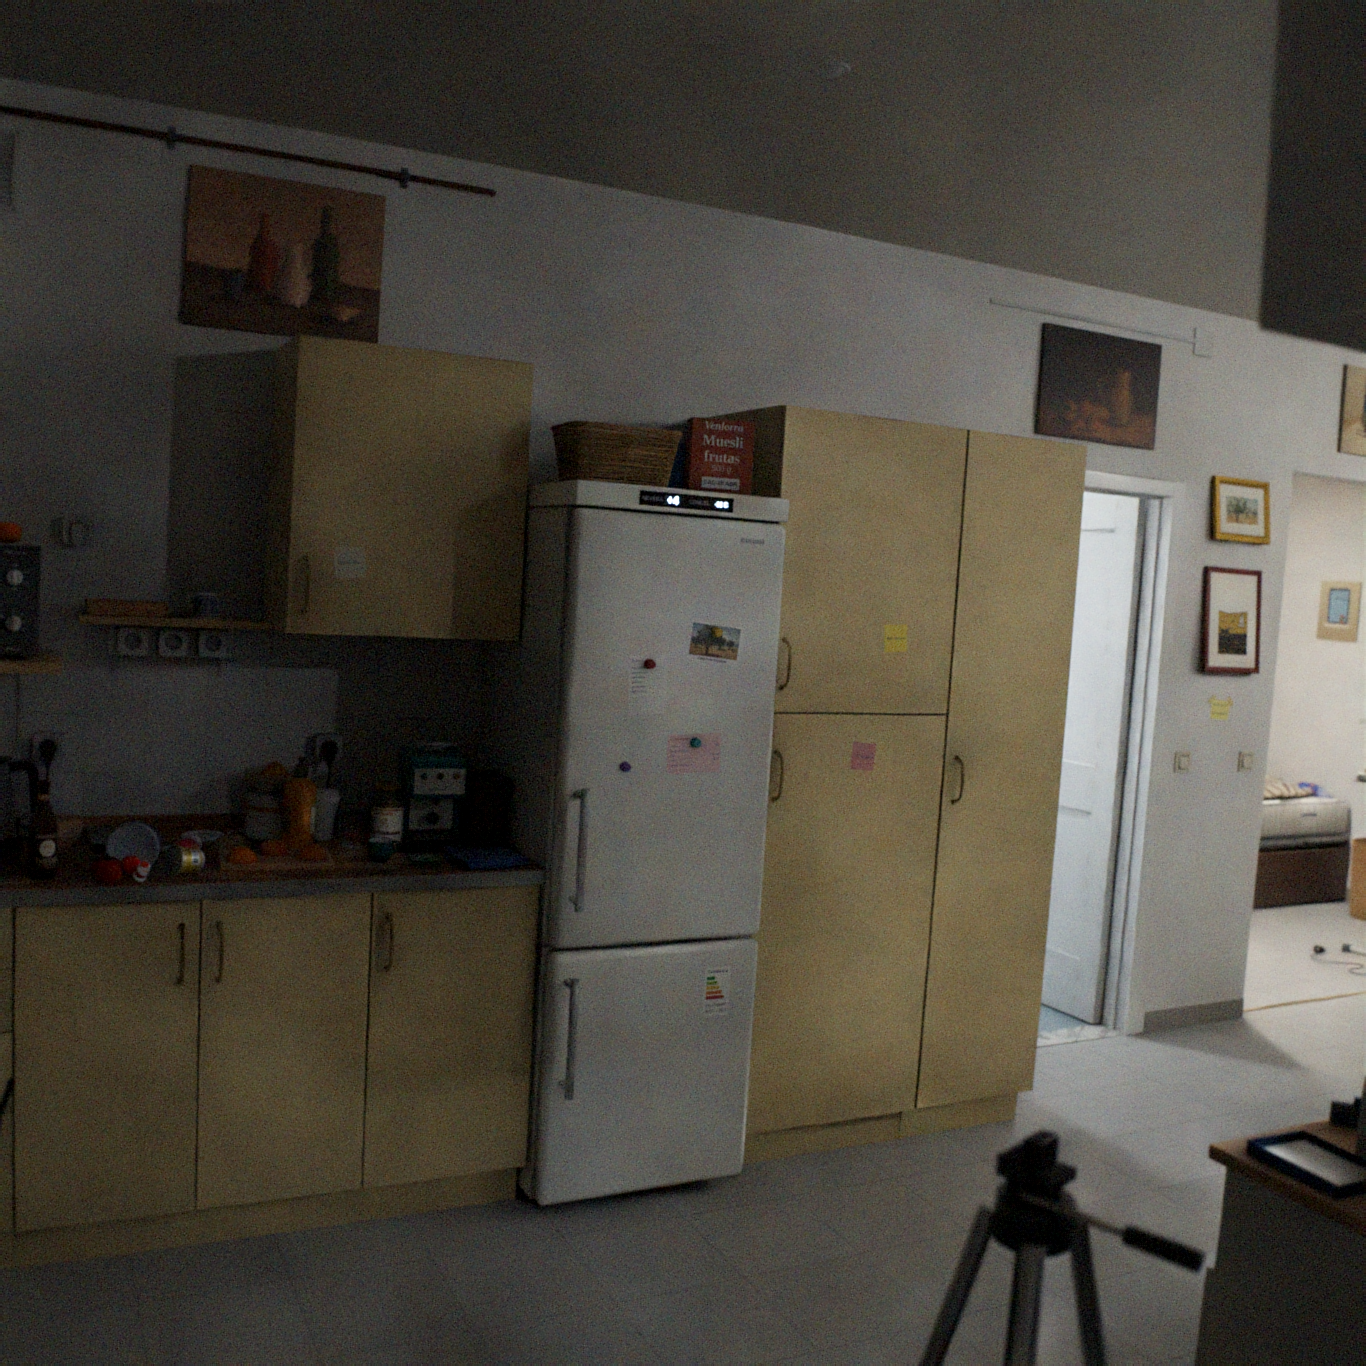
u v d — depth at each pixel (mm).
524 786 3486
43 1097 2865
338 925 3123
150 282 3337
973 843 3929
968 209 3844
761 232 4086
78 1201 2915
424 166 3615
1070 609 4010
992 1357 2853
